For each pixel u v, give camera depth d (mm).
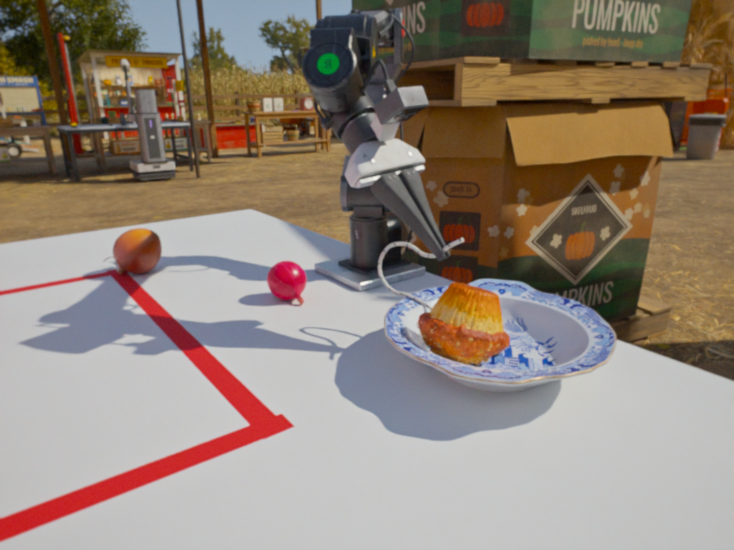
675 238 4072
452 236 1912
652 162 2082
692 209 5079
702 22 11255
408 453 446
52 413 510
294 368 589
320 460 439
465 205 1862
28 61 21516
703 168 7823
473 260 1914
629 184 2061
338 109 601
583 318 591
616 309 2254
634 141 1960
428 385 551
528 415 497
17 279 895
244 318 724
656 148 2005
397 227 890
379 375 571
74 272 927
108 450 455
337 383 557
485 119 1763
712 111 11072
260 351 629
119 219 4963
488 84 1641
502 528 368
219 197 6008
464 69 1586
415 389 543
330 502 393
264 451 451
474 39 1680
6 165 9278
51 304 783
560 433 470
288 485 411
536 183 1859
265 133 9995
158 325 705
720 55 11100
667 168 7870
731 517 375
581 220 2006
